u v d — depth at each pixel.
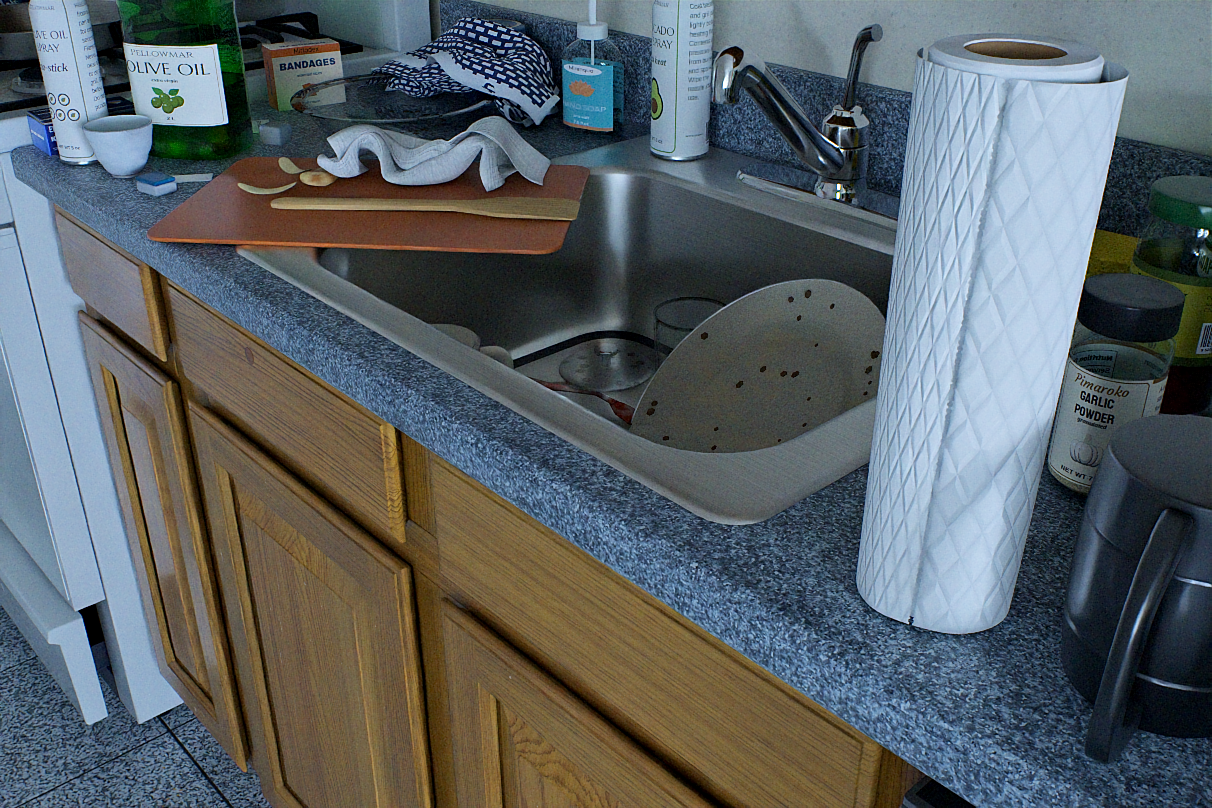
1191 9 0.960
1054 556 0.653
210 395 1.207
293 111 1.519
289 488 1.118
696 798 0.768
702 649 0.705
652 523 0.683
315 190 1.205
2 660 1.961
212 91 1.289
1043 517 0.687
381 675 1.090
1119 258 0.960
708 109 1.298
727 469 0.729
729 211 1.206
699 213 1.239
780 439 1.009
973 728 0.536
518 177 1.240
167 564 1.516
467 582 0.905
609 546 0.696
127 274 1.272
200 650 1.551
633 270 1.330
